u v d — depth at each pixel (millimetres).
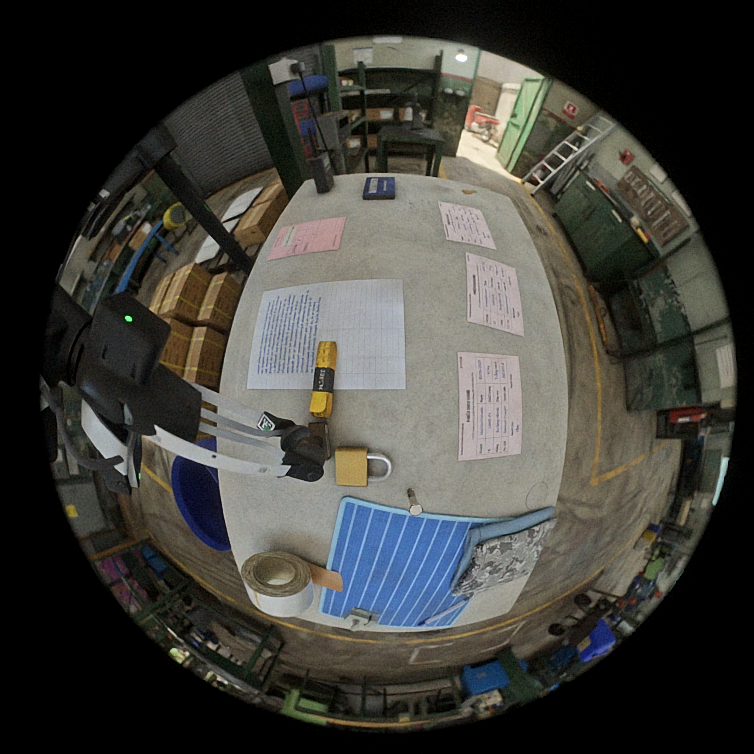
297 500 233
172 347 587
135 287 1230
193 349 705
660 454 884
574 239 1108
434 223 300
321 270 281
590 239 891
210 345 771
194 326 809
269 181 1373
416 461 243
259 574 157
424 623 182
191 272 593
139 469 59
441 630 730
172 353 592
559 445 244
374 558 217
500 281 281
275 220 1002
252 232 881
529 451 244
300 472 158
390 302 271
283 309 270
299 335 264
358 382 255
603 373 1039
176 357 623
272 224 987
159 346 55
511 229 307
